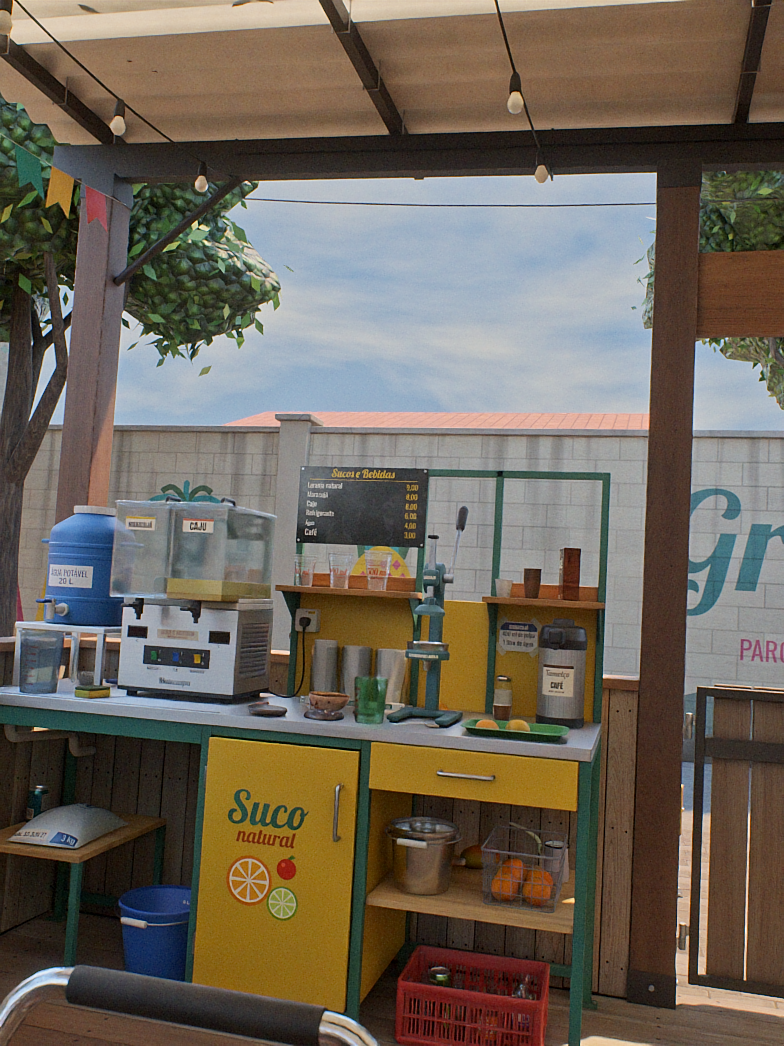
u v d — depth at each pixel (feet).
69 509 12.069
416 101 11.141
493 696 10.299
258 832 8.801
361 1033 2.424
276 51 10.404
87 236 12.352
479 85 10.813
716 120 10.892
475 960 9.475
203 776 9.050
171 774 11.438
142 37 10.307
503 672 10.299
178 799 11.387
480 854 9.698
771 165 10.433
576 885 8.102
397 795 9.763
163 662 9.965
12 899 10.893
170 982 2.586
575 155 10.935
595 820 9.899
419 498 10.662
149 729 9.235
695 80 10.248
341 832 8.602
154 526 9.737
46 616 10.061
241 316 25.812
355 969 8.521
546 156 11.021
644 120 11.037
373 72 10.351
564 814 10.237
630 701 10.172
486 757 8.330
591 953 9.795
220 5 9.740
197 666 9.863
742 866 9.982
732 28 9.200
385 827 9.344
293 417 29.301
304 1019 2.449
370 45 10.120
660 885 9.898
